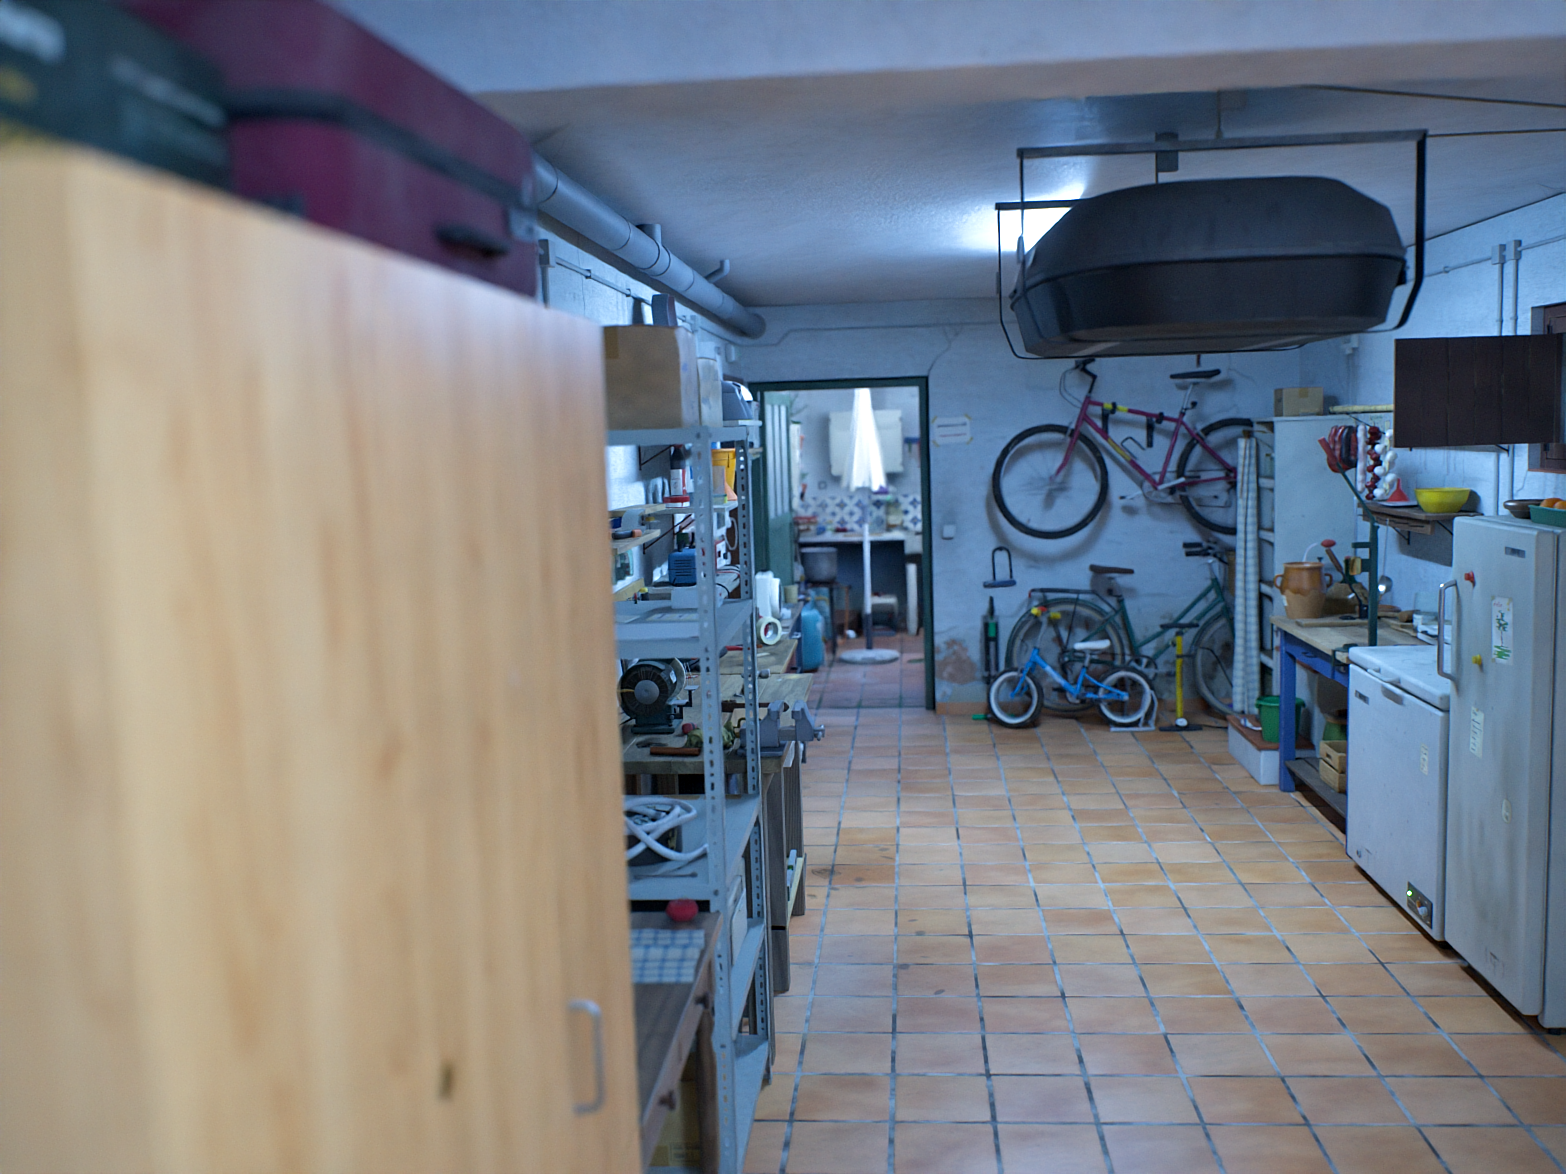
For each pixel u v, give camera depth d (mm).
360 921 1011
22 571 706
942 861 5588
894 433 11594
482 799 1305
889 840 5895
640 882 2988
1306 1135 3373
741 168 3866
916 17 2019
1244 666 7571
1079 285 2761
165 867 749
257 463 868
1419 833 4570
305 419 939
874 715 8439
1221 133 2840
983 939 4732
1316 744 6502
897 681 9524
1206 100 3196
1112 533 8197
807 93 2159
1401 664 4861
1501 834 3938
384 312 1087
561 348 1647
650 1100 2093
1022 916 4938
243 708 842
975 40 2016
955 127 3415
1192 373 7722
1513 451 5197
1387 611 6169
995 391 8161
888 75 2064
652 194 4239
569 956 1616
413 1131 1105
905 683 9441
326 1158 942
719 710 2921
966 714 8378
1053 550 8238
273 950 873
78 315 691
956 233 5344
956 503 8254
